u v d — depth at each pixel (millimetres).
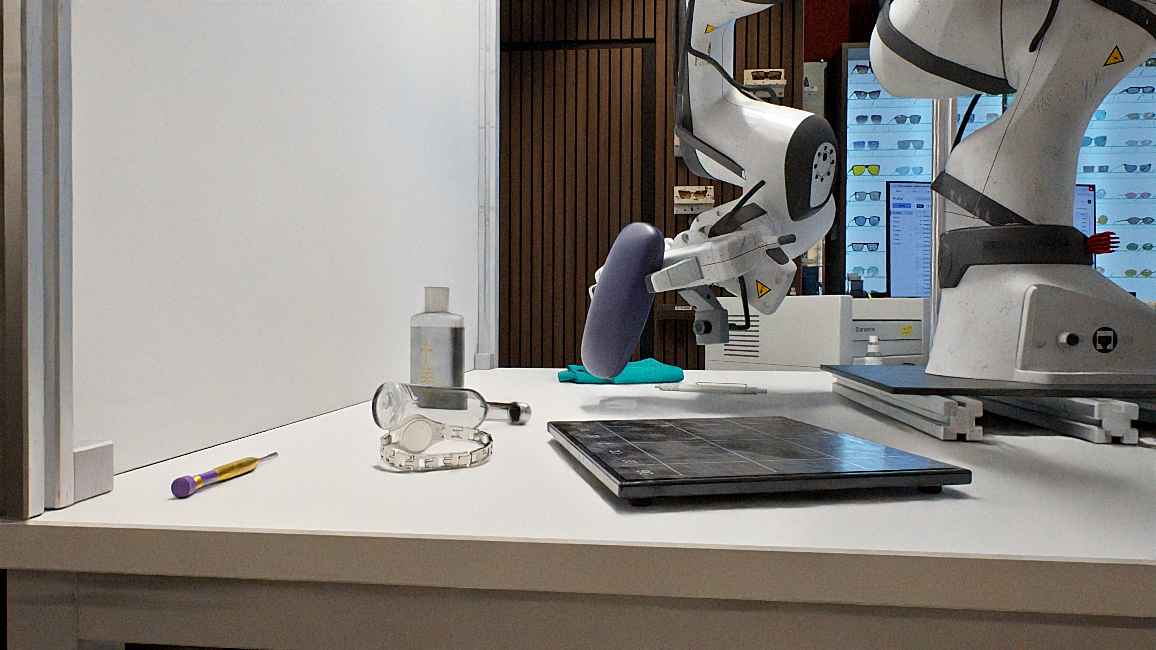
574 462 501
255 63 609
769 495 412
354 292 808
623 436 514
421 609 346
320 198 726
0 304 362
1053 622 319
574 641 340
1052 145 711
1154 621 315
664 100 3561
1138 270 4174
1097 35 684
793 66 3523
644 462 424
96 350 440
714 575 323
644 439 502
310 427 649
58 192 372
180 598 358
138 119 474
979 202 731
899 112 4280
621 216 3586
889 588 316
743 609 332
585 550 328
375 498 401
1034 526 354
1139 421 713
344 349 783
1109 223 4185
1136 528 352
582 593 339
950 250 759
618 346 757
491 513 372
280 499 398
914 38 760
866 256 4307
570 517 365
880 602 316
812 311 1604
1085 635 318
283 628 353
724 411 770
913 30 757
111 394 452
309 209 704
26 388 355
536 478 452
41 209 362
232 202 578
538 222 3623
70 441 381
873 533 341
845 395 902
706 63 839
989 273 727
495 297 1349
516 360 3642
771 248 756
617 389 991
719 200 3543
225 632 356
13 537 356
